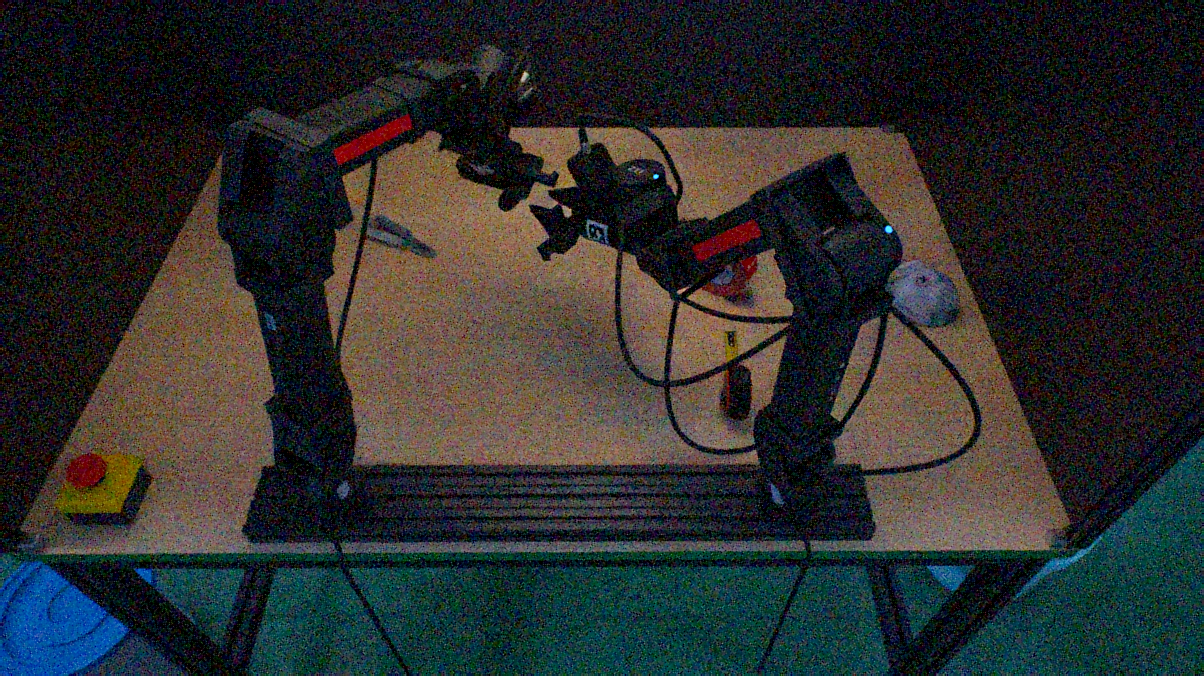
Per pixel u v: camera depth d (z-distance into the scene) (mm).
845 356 744
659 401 1069
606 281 1221
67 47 1025
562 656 1605
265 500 935
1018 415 1055
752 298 1197
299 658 1601
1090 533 898
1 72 913
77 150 1044
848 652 1612
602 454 1013
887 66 1397
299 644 1620
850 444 1024
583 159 906
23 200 947
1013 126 1082
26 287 952
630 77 1411
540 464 1003
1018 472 997
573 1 1303
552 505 930
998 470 999
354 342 1137
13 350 931
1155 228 801
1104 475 885
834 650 1615
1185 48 759
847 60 1388
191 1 1293
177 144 1286
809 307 668
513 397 1072
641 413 1055
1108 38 876
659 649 1615
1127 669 1591
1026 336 1049
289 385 789
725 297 1199
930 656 1243
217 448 1017
